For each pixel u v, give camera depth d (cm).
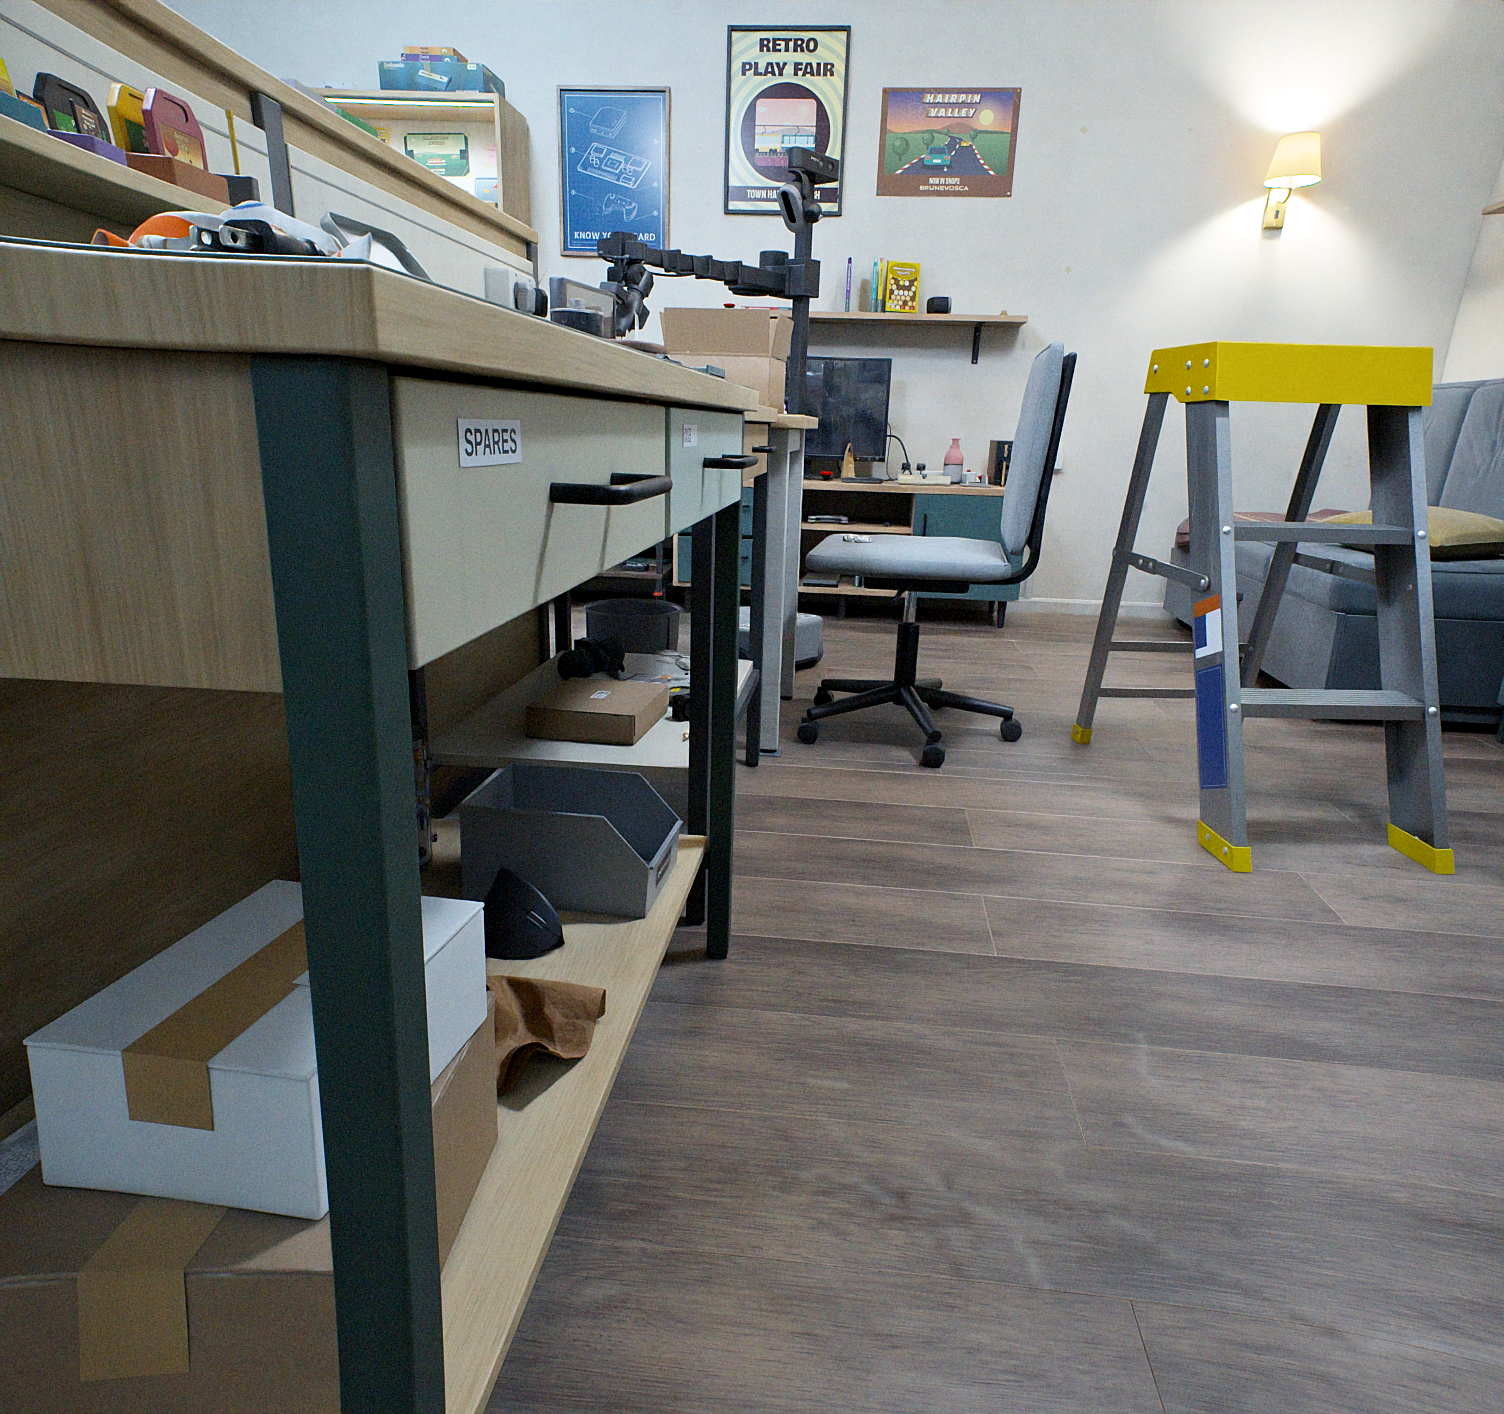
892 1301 87.9
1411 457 187.4
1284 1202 101.2
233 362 31.5
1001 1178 102.5
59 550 33.7
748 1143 105.9
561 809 130.4
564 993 93.7
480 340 36.7
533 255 197.9
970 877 169.9
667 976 136.5
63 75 86.9
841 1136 107.5
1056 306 393.5
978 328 397.5
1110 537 414.1
